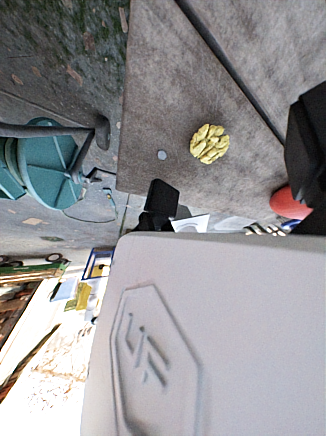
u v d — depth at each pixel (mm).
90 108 487
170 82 52
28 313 2768
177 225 463
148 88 53
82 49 367
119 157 78
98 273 3018
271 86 60
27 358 3046
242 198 156
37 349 3410
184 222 449
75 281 4136
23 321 2656
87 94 451
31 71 385
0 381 2282
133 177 94
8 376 2454
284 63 53
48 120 289
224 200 152
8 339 2410
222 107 64
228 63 52
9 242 1317
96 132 462
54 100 450
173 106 60
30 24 321
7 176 193
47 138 297
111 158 687
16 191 214
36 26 325
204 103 61
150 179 99
